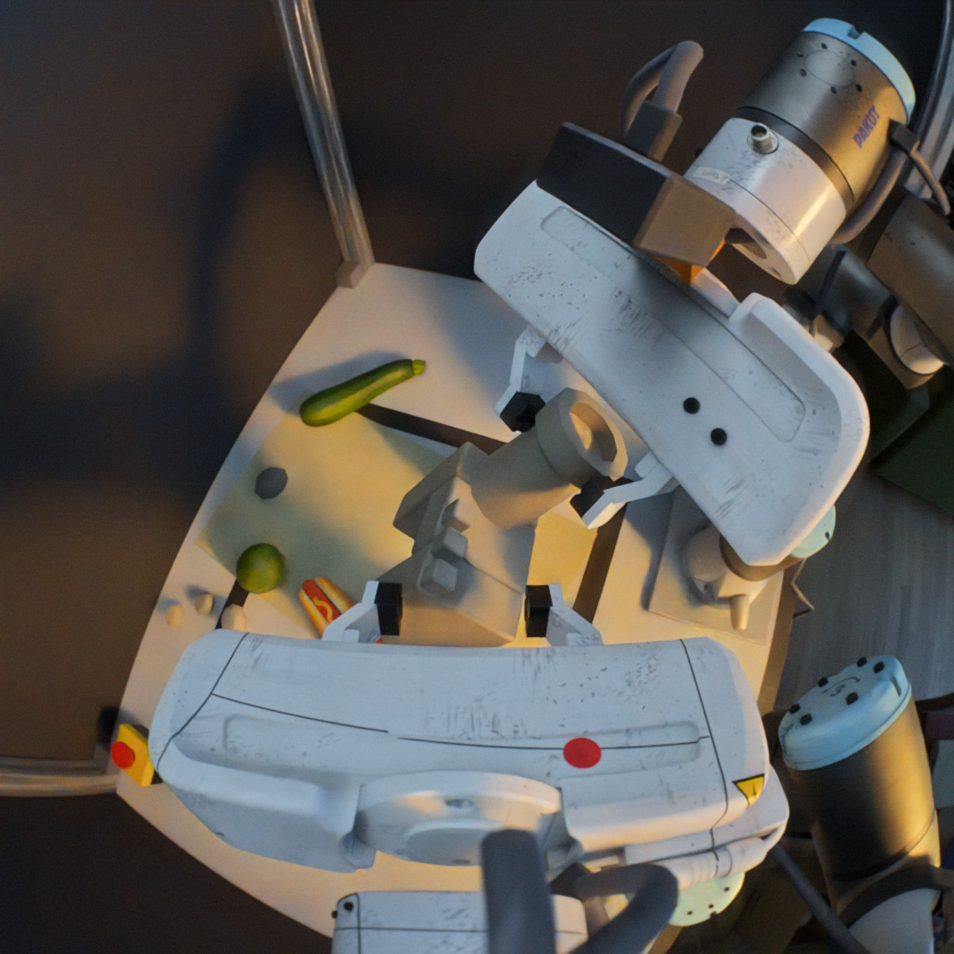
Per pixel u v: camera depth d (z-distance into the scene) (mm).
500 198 634
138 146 315
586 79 411
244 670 140
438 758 121
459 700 138
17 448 317
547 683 144
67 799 354
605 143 99
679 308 166
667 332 168
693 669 146
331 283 808
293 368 756
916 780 114
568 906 76
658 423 173
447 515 232
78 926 147
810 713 172
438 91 484
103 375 415
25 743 328
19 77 108
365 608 186
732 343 153
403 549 622
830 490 128
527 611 198
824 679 194
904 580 1292
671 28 302
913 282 152
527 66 417
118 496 489
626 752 122
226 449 689
